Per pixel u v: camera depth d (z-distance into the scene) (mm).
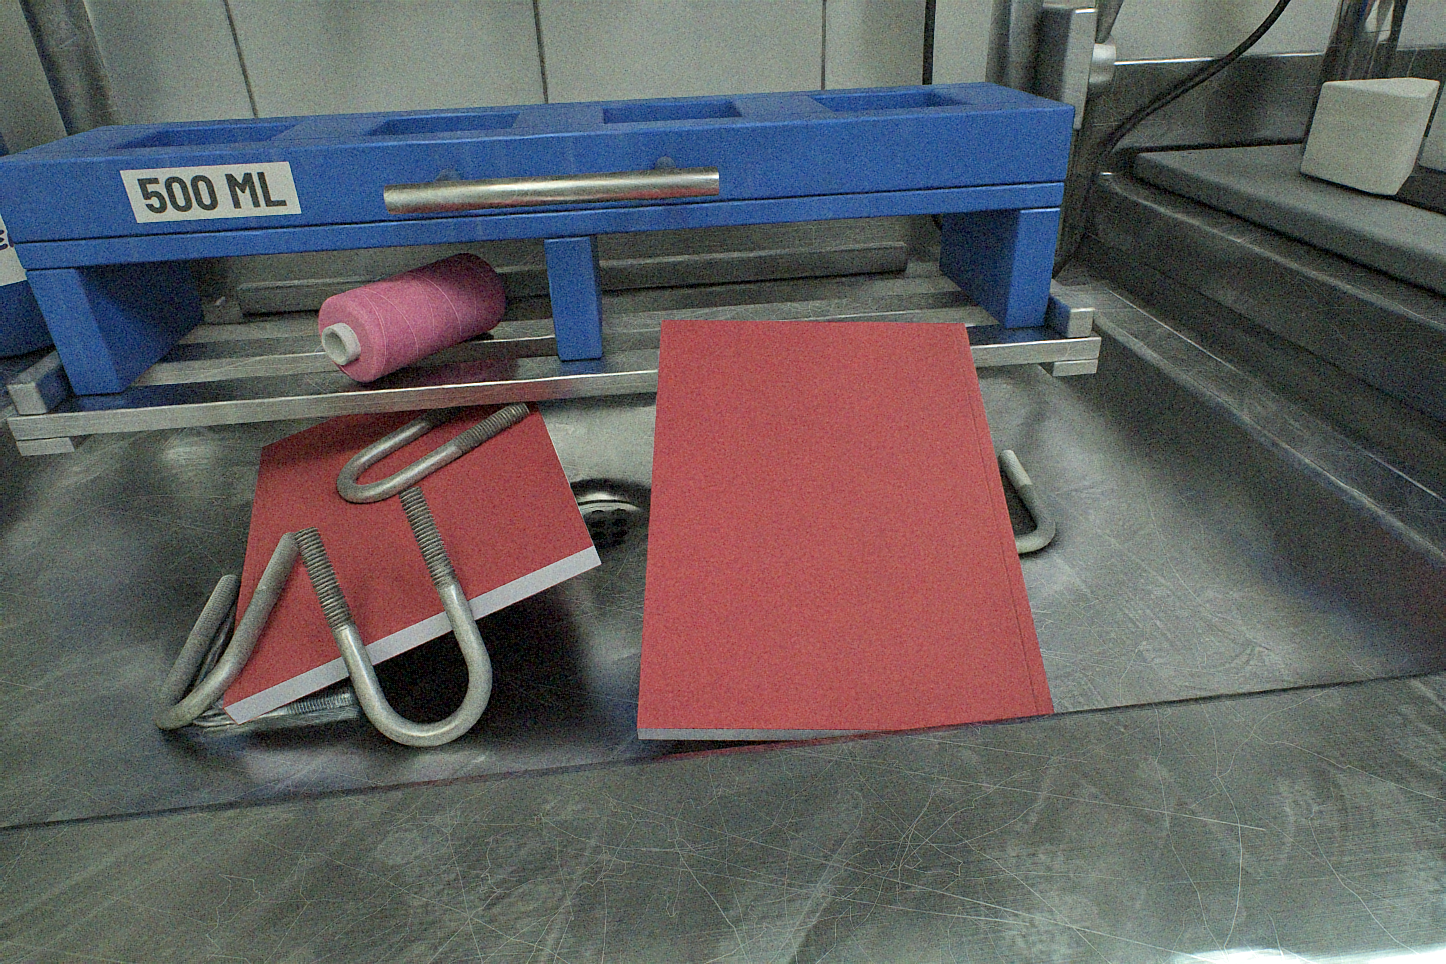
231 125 472
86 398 440
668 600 355
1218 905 220
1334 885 224
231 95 633
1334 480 394
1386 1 592
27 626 415
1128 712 277
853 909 222
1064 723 274
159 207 405
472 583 361
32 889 235
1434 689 281
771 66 663
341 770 333
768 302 562
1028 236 456
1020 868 231
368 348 427
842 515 380
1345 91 550
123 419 429
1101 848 235
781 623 349
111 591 438
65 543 477
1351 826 238
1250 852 233
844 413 415
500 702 362
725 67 660
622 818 249
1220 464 456
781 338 444
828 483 390
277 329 536
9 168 391
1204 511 455
